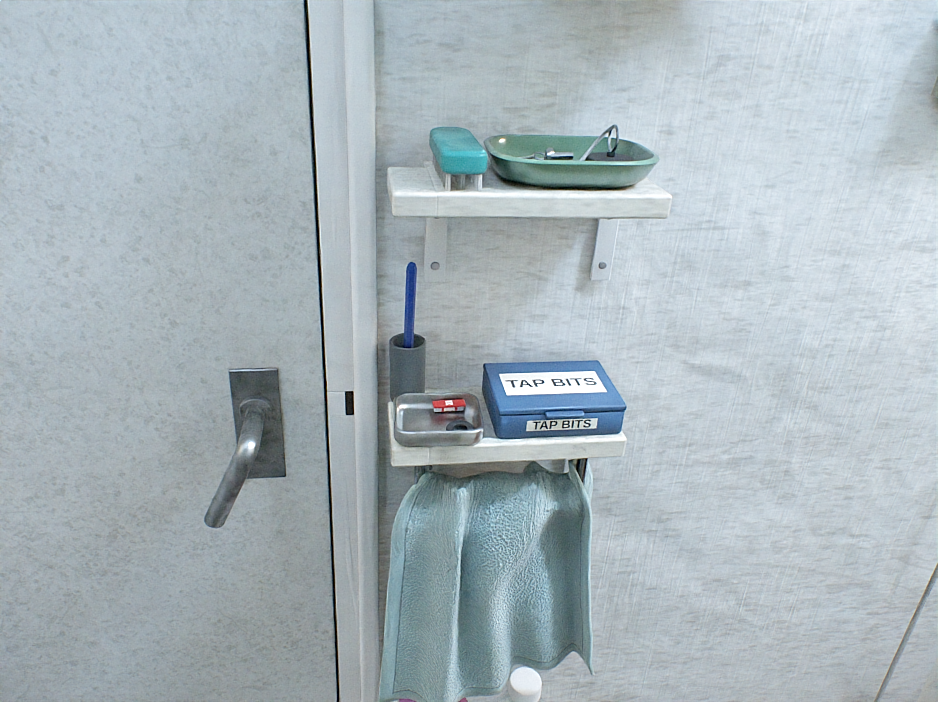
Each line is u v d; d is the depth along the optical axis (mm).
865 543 859
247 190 567
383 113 553
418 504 632
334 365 648
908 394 761
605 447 613
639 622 869
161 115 534
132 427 651
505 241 616
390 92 547
